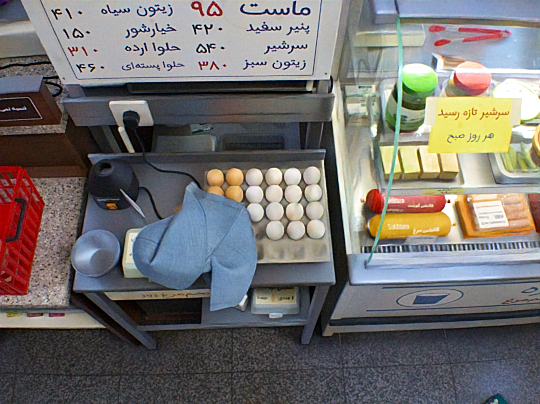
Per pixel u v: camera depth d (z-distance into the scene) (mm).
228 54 962
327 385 1690
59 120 1099
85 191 1257
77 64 967
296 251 1110
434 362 1734
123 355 1721
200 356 1727
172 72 1001
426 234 1165
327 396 1672
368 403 1664
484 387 1693
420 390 1687
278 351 1741
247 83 1145
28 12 838
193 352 1733
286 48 954
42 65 1189
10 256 1095
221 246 1061
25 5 823
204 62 979
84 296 1230
